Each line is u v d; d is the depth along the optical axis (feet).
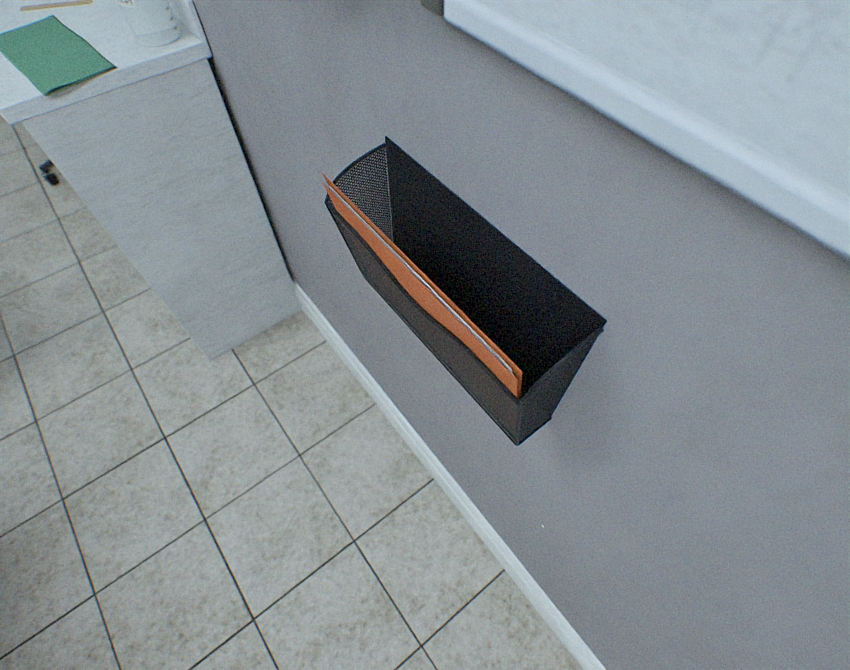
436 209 1.795
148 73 3.011
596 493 1.988
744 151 0.768
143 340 5.402
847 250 0.716
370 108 1.816
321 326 5.171
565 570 2.885
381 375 4.219
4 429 4.817
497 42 1.052
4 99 2.721
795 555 1.238
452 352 1.792
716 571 1.573
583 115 1.051
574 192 1.193
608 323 1.353
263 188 4.096
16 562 4.141
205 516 4.348
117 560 4.148
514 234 1.493
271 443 4.728
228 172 3.837
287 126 2.716
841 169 0.693
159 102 3.175
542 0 0.941
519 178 1.334
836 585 1.178
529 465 2.444
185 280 4.300
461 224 1.704
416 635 3.838
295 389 5.056
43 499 4.435
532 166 1.266
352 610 3.935
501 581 4.049
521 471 2.589
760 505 1.245
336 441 4.737
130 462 4.627
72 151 3.054
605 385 1.525
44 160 7.187
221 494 4.456
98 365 5.224
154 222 3.734
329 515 4.349
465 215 1.650
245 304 4.990
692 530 1.560
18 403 4.976
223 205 4.016
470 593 4.000
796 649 1.446
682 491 1.491
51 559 4.154
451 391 2.843
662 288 1.128
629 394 1.448
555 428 1.978
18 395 5.027
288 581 4.054
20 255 6.124
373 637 3.831
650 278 1.141
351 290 3.498
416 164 1.738
